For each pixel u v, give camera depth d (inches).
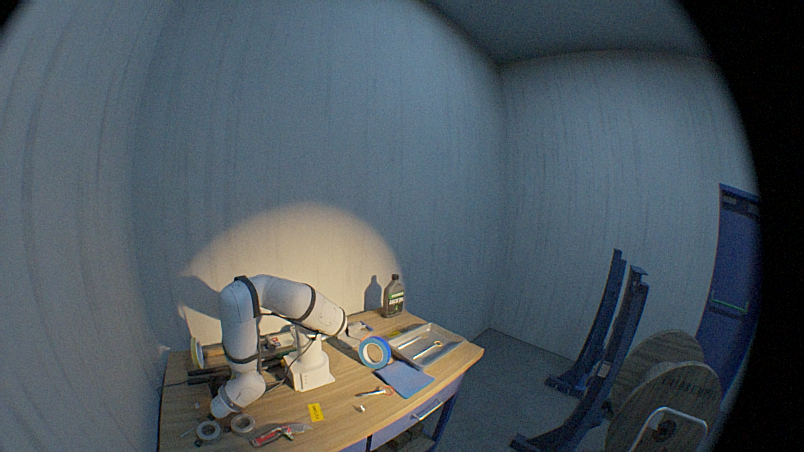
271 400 23.51
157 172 26.21
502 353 80.00
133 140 22.35
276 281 19.04
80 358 8.51
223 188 32.68
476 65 65.63
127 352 17.65
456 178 64.54
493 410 51.95
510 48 60.50
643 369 22.72
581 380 44.46
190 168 29.10
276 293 18.11
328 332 22.19
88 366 9.27
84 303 11.01
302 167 39.26
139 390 17.47
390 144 48.83
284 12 29.28
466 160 66.58
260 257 38.08
